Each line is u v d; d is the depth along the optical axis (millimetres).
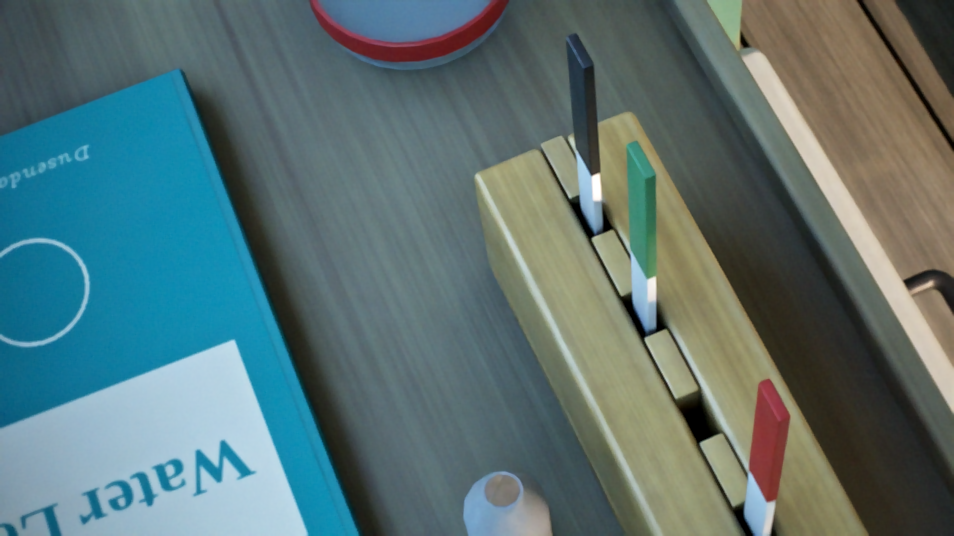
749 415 410
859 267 461
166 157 490
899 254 2067
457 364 471
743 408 411
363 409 468
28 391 463
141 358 465
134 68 518
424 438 463
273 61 515
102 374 464
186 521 445
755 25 2212
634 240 395
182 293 472
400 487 458
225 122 507
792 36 2202
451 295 480
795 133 1373
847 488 449
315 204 494
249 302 469
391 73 510
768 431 349
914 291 1330
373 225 490
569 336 422
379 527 454
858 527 397
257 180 499
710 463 406
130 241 479
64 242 481
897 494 447
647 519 402
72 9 528
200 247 477
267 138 504
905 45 2185
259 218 494
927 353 1289
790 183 473
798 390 461
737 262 478
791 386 462
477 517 402
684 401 416
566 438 460
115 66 518
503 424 463
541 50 510
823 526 398
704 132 495
